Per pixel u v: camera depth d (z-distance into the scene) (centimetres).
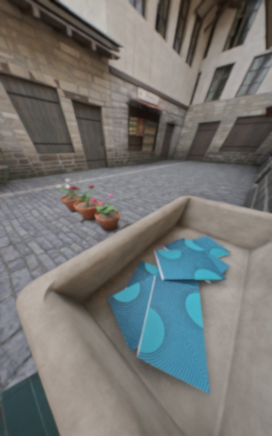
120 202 195.0
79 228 133.0
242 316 30.0
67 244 110.9
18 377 47.3
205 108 587.2
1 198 203.8
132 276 39.0
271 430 14.5
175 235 59.2
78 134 350.0
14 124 257.0
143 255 48.1
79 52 262.6
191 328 26.1
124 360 23.0
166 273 35.8
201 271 37.5
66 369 12.2
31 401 33.1
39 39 220.4
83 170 424.3
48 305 17.3
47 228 132.2
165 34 366.3
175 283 34.6
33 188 251.5
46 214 158.2
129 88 375.1
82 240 116.0
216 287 37.5
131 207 180.1
